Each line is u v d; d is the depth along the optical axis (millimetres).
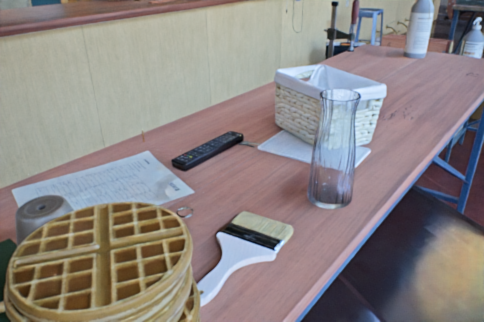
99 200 777
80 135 3048
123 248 423
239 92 4416
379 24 6948
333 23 1893
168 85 3588
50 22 2549
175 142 1014
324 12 5388
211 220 720
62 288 375
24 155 2761
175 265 400
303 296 563
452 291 964
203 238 676
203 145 943
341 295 1447
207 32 3792
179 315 432
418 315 902
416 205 1284
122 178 851
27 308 358
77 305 359
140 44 3247
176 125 1112
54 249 425
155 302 379
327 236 680
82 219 468
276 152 953
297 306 551
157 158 936
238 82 4355
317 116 933
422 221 1209
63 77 2826
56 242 435
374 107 952
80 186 823
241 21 4128
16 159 2726
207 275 585
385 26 7183
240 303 553
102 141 3211
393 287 975
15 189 814
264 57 4605
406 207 1274
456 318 894
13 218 730
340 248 653
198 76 3852
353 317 1363
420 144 997
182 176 861
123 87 3229
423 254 1080
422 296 951
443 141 1040
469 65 1648
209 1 3556
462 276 1008
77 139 3037
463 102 1261
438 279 999
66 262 405
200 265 618
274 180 845
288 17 4765
